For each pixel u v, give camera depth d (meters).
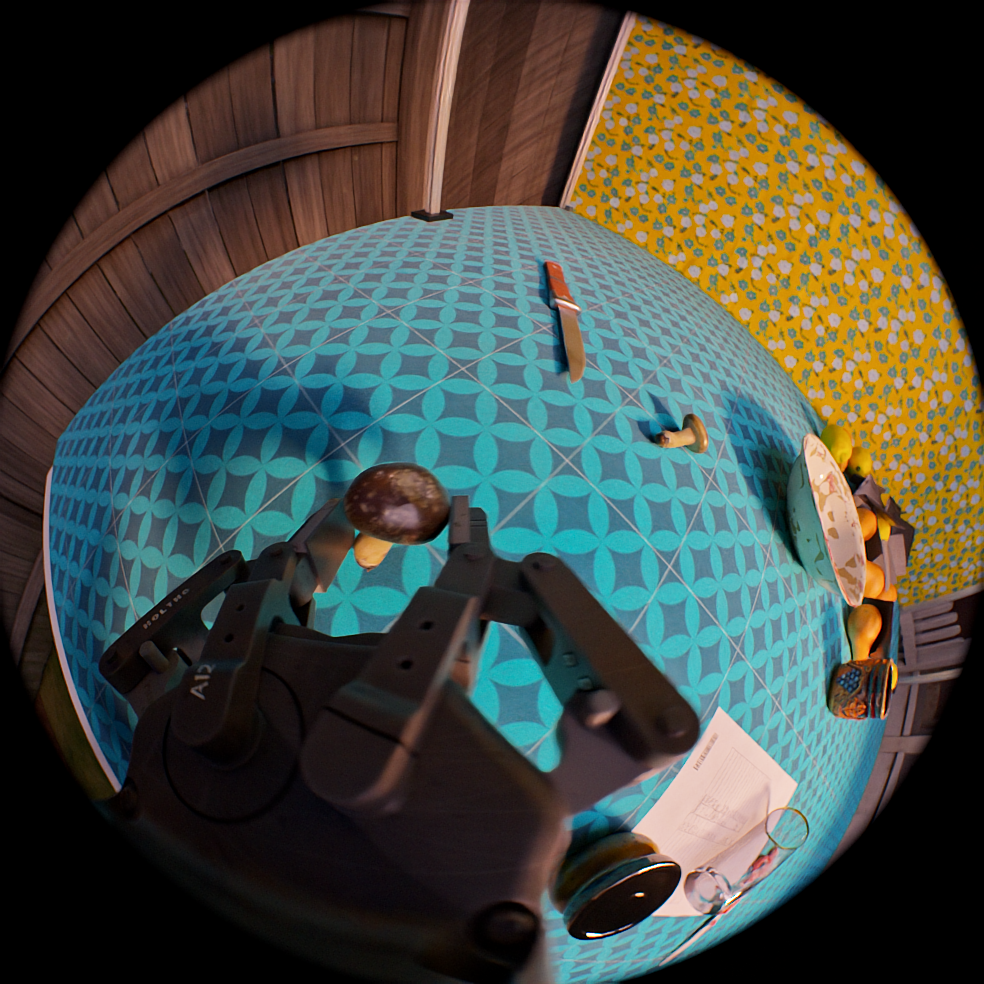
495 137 0.496
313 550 0.083
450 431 0.200
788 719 0.143
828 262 0.200
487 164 0.604
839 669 0.158
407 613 0.050
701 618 0.176
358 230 0.333
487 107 0.396
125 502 0.126
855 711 0.099
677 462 0.229
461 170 0.666
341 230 0.797
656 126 0.234
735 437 0.268
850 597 0.146
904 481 0.237
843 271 0.181
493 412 0.212
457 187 0.741
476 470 0.192
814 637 0.185
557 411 0.224
